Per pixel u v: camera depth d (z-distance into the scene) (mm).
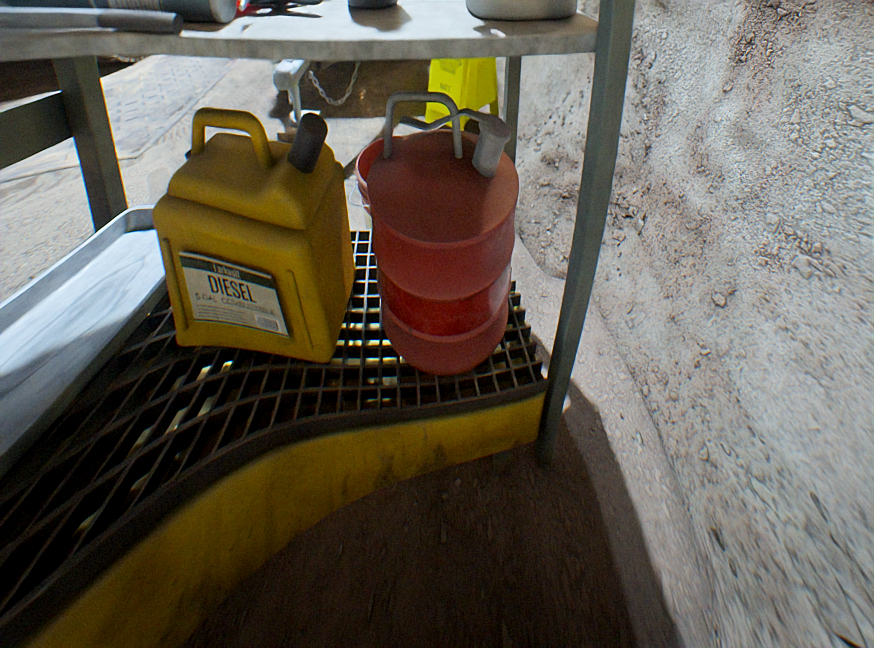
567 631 436
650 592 463
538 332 850
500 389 622
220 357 470
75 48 289
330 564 460
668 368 641
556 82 1772
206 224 427
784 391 500
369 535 474
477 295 499
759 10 811
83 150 615
